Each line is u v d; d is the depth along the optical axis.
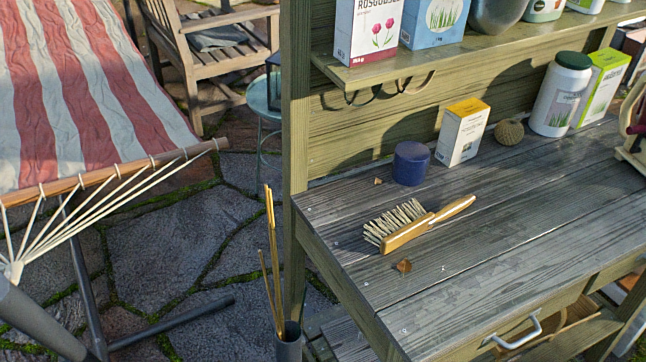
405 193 1.208
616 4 1.246
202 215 2.329
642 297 1.571
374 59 0.959
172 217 2.311
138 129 1.385
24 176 1.185
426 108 1.285
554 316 1.635
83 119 1.441
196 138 1.341
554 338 1.596
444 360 0.967
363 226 1.117
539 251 1.084
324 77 1.064
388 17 0.918
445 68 1.232
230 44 2.721
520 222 1.150
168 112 1.486
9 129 1.398
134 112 1.477
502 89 1.396
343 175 1.289
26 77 1.669
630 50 3.432
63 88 1.610
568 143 1.399
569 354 1.555
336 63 0.949
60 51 1.812
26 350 1.780
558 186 1.254
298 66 0.982
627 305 1.627
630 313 1.626
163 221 2.289
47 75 1.682
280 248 2.195
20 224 2.236
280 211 2.371
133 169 1.171
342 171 2.617
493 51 1.042
